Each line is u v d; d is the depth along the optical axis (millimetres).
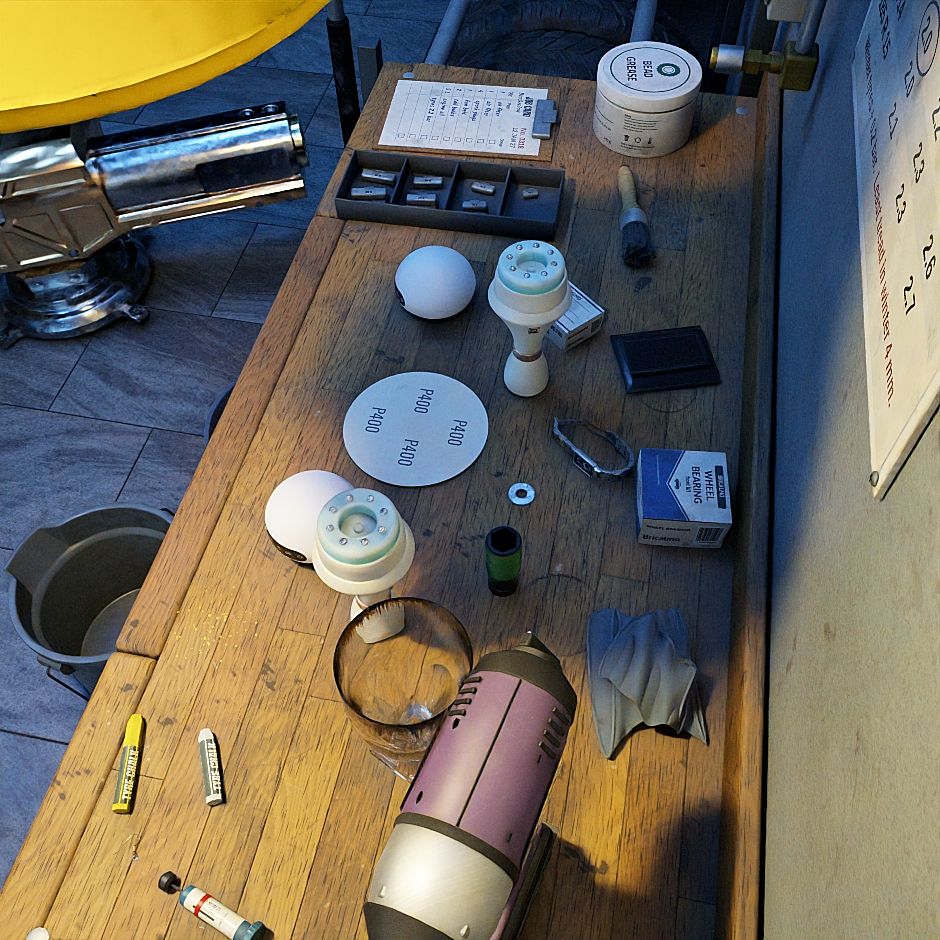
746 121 1256
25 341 2206
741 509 859
